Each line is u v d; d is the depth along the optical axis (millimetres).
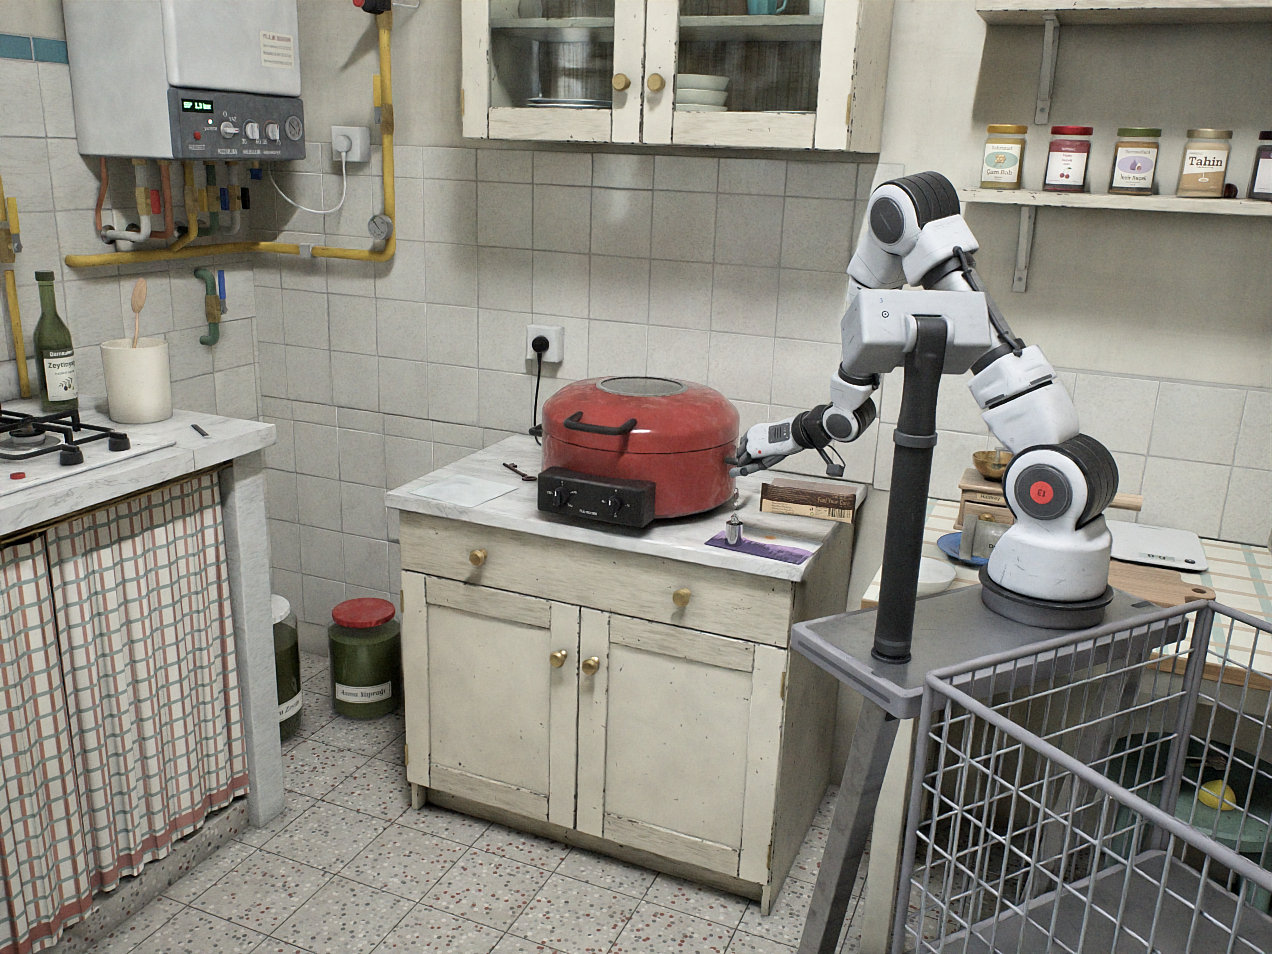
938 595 1530
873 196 1523
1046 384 1431
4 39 2180
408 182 2654
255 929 2071
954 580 1889
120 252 2463
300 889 2185
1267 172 1837
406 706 2365
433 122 2591
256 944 2032
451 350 2726
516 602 2180
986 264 2182
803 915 2160
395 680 2862
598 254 2506
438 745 2366
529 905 2161
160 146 2274
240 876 2217
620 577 2069
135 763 2055
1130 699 1563
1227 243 2008
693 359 2476
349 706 2823
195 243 2714
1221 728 2227
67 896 1916
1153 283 2072
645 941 2074
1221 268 2022
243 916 2104
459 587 2227
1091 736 1598
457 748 2346
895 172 2202
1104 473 1409
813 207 2284
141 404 2124
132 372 2101
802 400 2399
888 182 1501
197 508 2100
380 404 2854
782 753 2052
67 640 1867
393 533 2945
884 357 1249
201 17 2258
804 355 2372
